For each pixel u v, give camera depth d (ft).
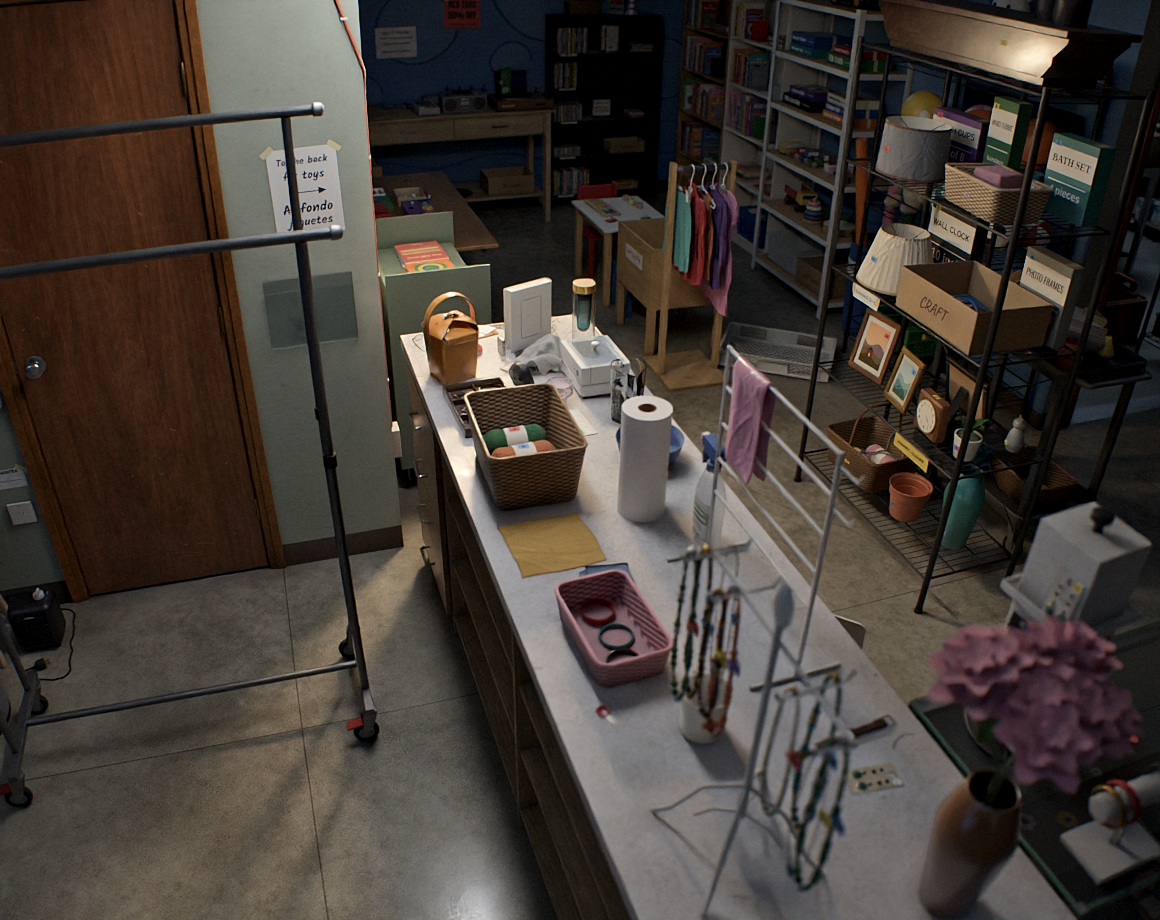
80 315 9.195
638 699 5.759
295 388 10.402
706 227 14.583
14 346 9.117
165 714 9.377
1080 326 10.592
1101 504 12.994
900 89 16.654
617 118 23.790
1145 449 14.367
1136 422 15.136
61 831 8.072
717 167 14.367
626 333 17.611
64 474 9.999
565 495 7.517
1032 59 8.120
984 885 4.193
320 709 9.543
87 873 7.719
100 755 8.863
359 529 11.634
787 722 5.600
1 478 9.762
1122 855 4.661
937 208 11.178
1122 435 14.741
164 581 11.112
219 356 9.923
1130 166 8.527
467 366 9.242
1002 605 11.091
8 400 9.316
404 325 11.639
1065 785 3.355
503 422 8.187
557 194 24.326
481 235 14.742
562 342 9.332
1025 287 9.990
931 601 11.160
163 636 10.379
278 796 8.570
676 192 14.505
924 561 11.836
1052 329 9.691
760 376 5.766
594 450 8.257
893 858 4.758
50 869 7.723
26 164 8.298
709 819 4.991
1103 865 4.614
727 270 14.928
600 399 9.055
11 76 7.873
